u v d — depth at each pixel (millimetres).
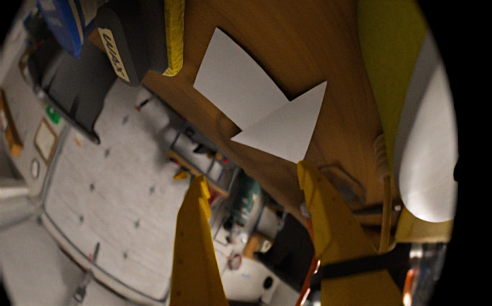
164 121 2117
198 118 189
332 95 66
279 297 2857
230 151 220
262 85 93
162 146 2085
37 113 849
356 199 119
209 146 1949
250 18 59
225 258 2501
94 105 789
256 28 63
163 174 2066
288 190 217
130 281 1619
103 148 1631
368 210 106
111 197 1653
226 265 2479
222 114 153
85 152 1469
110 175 1670
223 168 2360
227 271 2500
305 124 96
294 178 176
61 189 1186
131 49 63
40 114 906
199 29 79
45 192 973
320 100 72
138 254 1760
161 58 90
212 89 124
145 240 1842
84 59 491
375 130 54
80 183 1398
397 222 73
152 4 50
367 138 63
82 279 1083
